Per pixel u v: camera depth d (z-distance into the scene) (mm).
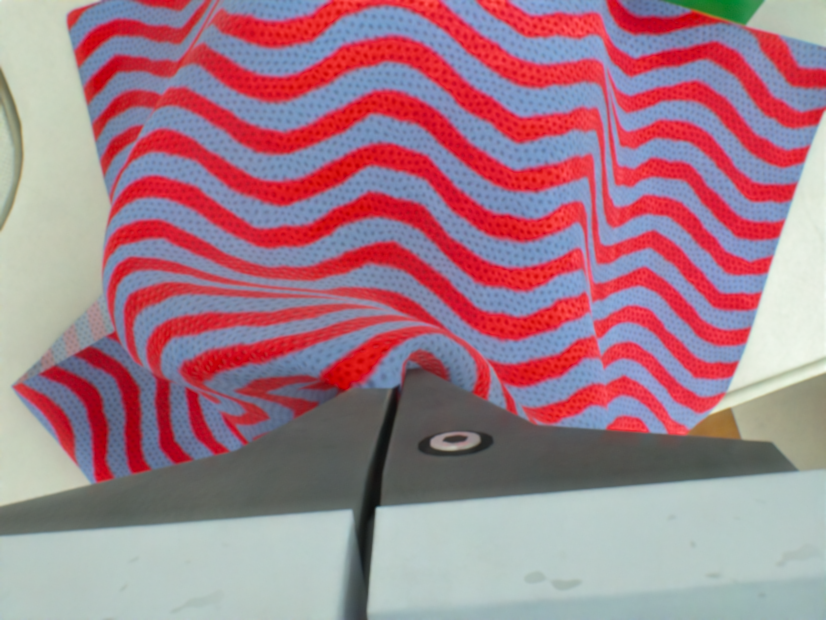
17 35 234
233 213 168
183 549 51
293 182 171
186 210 165
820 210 226
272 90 164
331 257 171
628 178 213
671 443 62
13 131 249
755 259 228
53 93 235
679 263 228
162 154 167
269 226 169
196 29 210
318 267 168
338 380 105
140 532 53
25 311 242
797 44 205
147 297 145
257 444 76
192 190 167
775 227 225
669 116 219
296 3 159
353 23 159
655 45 210
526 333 168
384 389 100
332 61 161
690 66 212
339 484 61
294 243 169
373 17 159
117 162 229
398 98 163
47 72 234
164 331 137
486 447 66
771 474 52
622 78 210
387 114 165
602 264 212
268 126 166
